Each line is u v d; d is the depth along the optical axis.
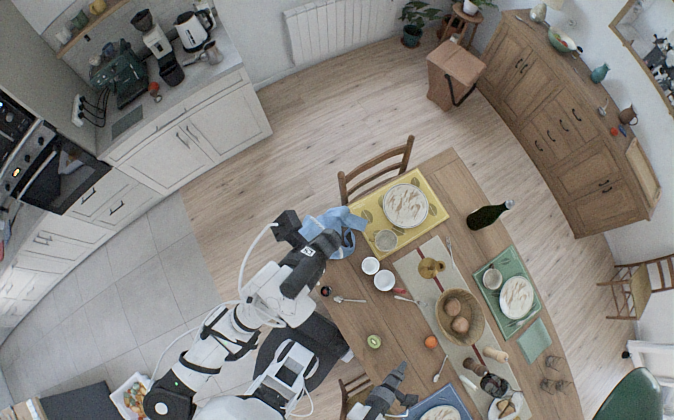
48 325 1.575
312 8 1.623
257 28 1.627
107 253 1.824
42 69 0.627
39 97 0.619
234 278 1.811
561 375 0.949
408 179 1.202
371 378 0.989
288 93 2.204
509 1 1.658
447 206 1.178
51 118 0.715
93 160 1.056
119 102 1.107
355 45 2.302
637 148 1.166
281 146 2.070
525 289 1.065
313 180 1.999
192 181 1.995
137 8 0.941
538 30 1.406
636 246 1.514
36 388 1.287
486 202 1.184
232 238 1.884
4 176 0.589
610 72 1.186
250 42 1.713
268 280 0.459
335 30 1.900
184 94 1.159
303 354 1.102
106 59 0.875
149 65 1.226
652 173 1.108
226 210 1.936
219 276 1.812
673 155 0.900
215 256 1.848
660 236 1.205
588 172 1.506
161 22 1.135
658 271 1.266
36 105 0.599
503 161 2.065
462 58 1.794
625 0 0.686
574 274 1.812
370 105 2.174
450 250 1.117
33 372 1.351
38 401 0.650
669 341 1.069
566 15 1.255
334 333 1.551
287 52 2.005
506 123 2.151
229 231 1.897
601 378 1.518
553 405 0.904
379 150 2.066
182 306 1.745
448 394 0.958
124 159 1.253
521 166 2.058
